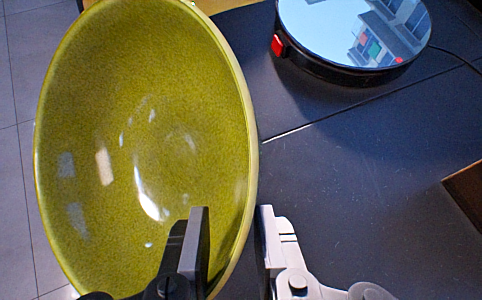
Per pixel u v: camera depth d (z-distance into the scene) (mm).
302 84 382
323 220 304
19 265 773
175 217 159
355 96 376
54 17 1196
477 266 288
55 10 1215
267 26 428
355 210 309
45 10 1213
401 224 304
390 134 353
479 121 366
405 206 313
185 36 125
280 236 101
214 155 146
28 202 850
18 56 1097
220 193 142
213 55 118
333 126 355
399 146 346
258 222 103
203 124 150
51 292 748
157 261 148
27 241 801
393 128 357
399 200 316
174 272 79
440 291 276
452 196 320
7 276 760
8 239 802
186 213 155
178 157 160
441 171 333
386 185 323
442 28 440
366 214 308
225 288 272
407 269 284
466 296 275
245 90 87
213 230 139
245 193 123
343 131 352
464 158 342
